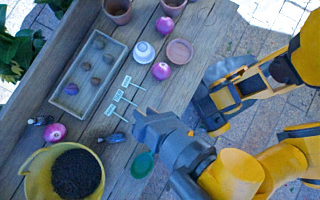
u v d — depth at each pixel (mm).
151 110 425
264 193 288
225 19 749
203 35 736
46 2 713
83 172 631
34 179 578
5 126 556
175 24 753
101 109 683
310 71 488
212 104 1329
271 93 730
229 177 218
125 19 667
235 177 213
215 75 1374
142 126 339
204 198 226
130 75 702
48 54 570
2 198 633
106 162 666
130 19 724
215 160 254
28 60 617
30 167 558
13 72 646
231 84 835
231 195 223
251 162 243
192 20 740
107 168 664
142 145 679
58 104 650
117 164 667
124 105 689
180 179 249
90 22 690
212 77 1371
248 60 1402
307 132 353
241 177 213
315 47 414
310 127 351
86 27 683
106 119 680
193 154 273
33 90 590
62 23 564
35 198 566
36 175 584
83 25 660
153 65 712
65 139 664
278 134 401
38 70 565
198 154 271
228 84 849
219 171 232
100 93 670
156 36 723
